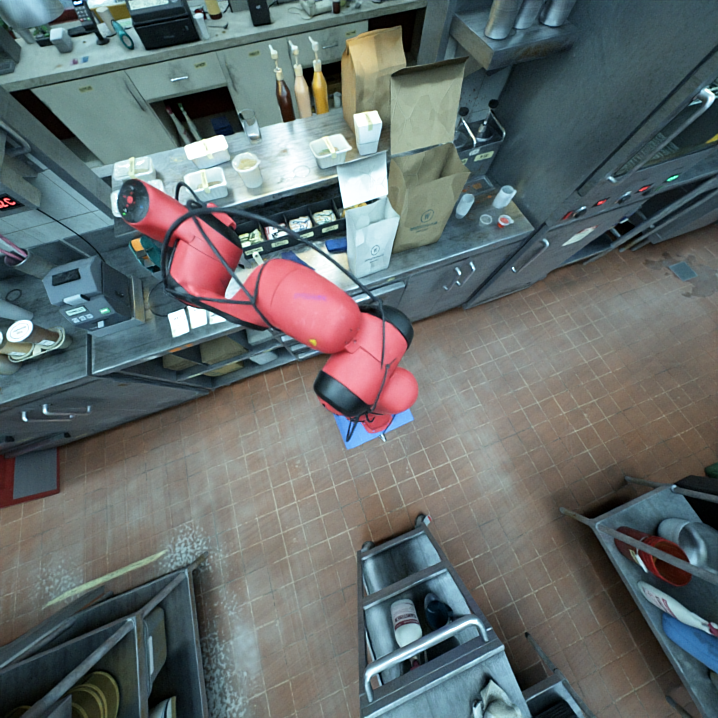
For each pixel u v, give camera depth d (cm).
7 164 66.0
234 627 130.5
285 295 26.0
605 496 148.4
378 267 94.2
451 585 94.3
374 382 30.8
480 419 164.2
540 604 132.0
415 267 98.3
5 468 134.6
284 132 103.8
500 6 63.1
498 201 105.6
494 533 142.9
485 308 192.1
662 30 58.8
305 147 100.4
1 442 106.4
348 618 131.1
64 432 128.6
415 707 59.9
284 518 146.8
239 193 92.3
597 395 168.5
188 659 111.8
